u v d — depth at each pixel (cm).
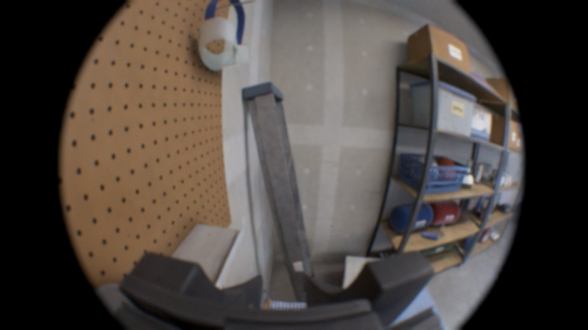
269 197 74.3
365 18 94.7
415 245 102.8
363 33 99.4
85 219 7.1
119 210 12.3
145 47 12.7
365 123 120.5
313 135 125.3
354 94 114.9
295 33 103.3
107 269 8.2
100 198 9.6
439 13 66.4
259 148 69.1
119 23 6.8
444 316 64.1
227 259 21.3
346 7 92.8
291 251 77.5
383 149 125.3
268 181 72.4
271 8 90.2
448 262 114.3
